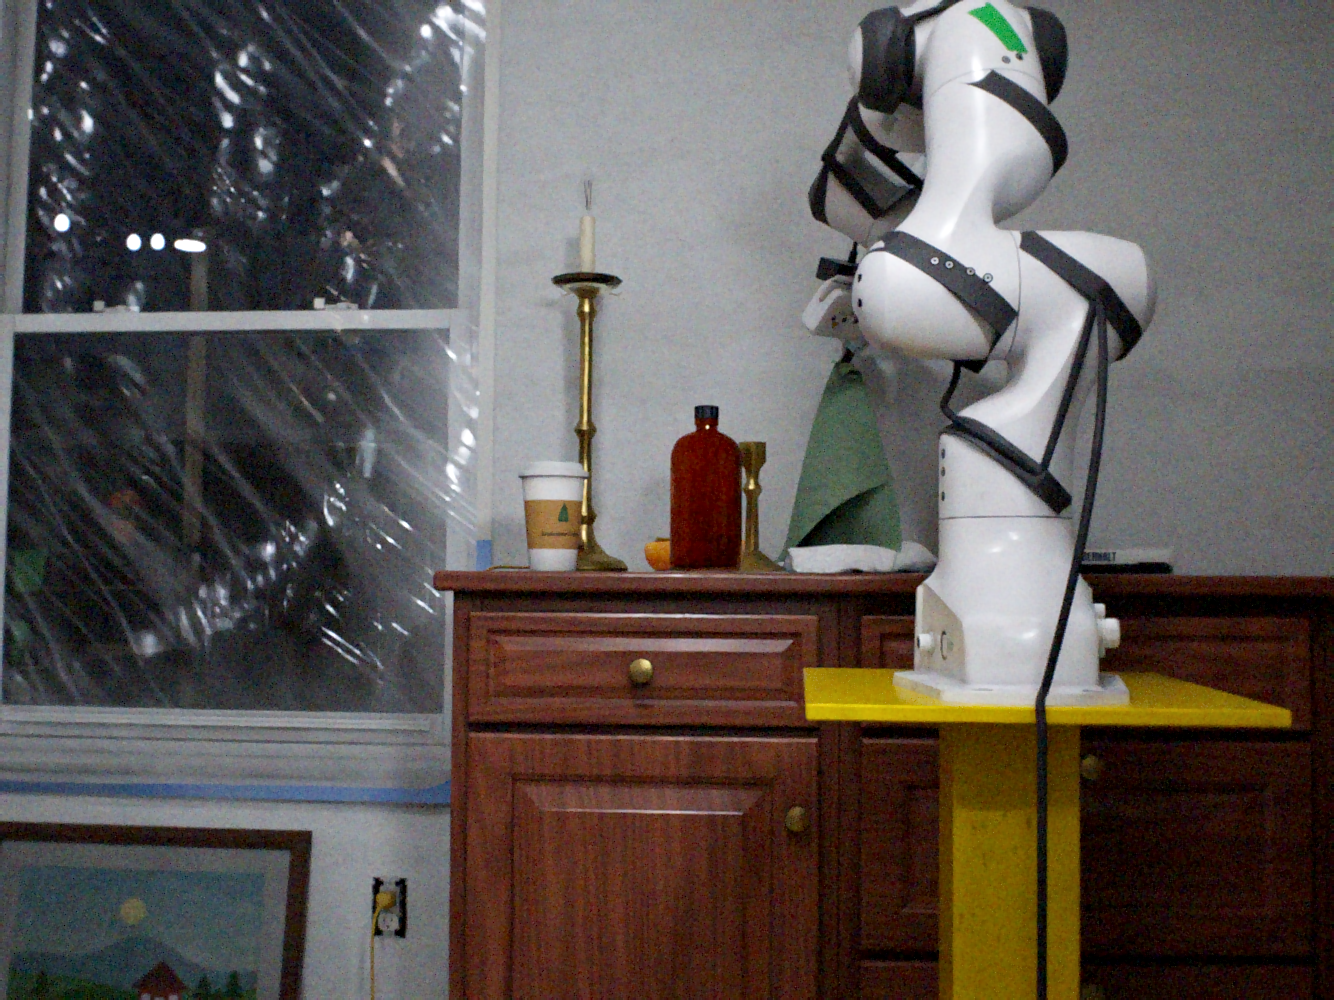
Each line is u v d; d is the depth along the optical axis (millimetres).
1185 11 1981
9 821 2013
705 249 2008
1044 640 907
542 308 2020
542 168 2032
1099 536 1945
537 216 2028
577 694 1534
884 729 1527
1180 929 1471
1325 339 1939
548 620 1538
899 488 1969
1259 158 1961
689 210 2013
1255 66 1969
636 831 1518
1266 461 1935
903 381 1977
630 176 2022
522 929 1526
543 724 1553
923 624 1045
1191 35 1978
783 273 1998
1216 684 1484
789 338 1992
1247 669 1483
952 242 1006
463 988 1541
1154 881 1479
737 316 1999
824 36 2015
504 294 2025
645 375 2003
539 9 2047
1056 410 995
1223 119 1968
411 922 1979
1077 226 1973
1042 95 1078
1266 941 1464
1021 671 904
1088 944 1477
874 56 1189
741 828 1510
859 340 1807
